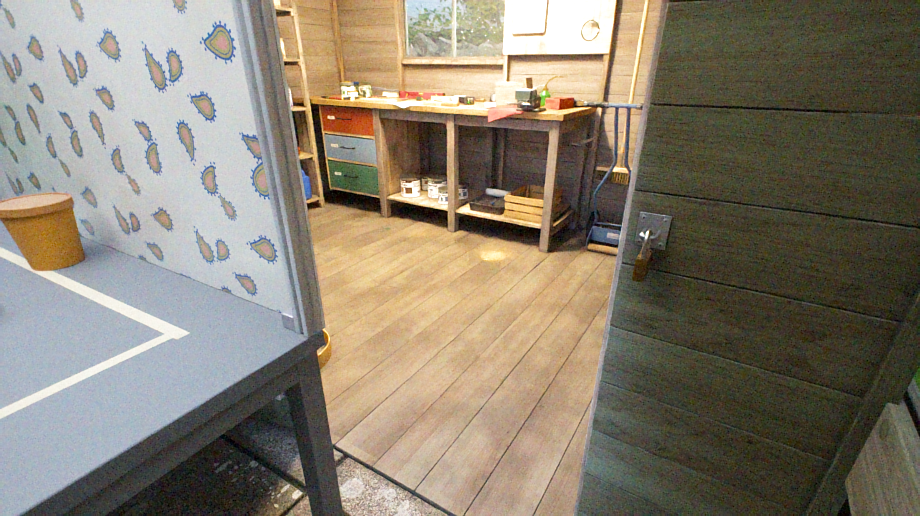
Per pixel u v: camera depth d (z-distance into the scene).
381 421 1.527
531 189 3.248
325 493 0.819
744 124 0.552
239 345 0.659
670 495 0.817
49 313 0.742
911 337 0.534
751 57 0.524
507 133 3.462
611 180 3.044
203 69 0.610
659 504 0.838
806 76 0.505
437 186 3.435
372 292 2.396
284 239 0.619
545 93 2.979
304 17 3.654
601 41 2.838
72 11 0.723
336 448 1.437
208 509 1.236
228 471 1.349
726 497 0.758
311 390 0.723
